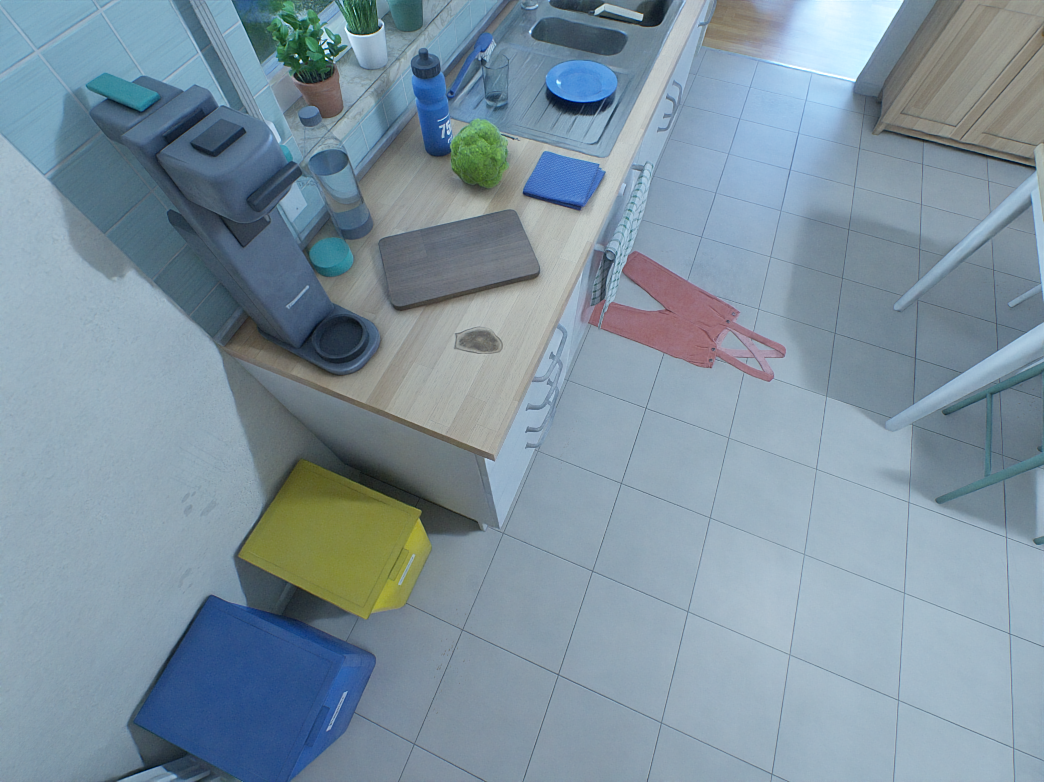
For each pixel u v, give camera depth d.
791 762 1.369
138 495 0.895
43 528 0.748
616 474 1.762
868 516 1.689
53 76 0.572
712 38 3.086
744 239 2.288
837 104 2.769
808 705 1.433
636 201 1.376
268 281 0.775
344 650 1.252
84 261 0.675
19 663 0.784
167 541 1.001
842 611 1.550
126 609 0.959
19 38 0.532
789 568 1.611
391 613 1.552
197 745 1.030
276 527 1.241
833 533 1.663
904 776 1.352
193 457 0.990
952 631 1.521
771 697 1.443
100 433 0.784
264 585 1.416
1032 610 1.548
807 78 2.886
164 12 0.659
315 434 1.371
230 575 1.245
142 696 1.087
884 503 1.710
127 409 0.815
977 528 1.668
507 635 1.522
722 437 1.827
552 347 1.219
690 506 1.708
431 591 1.582
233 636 1.125
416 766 1.368
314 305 0.898
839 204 2.395
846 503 1.711
